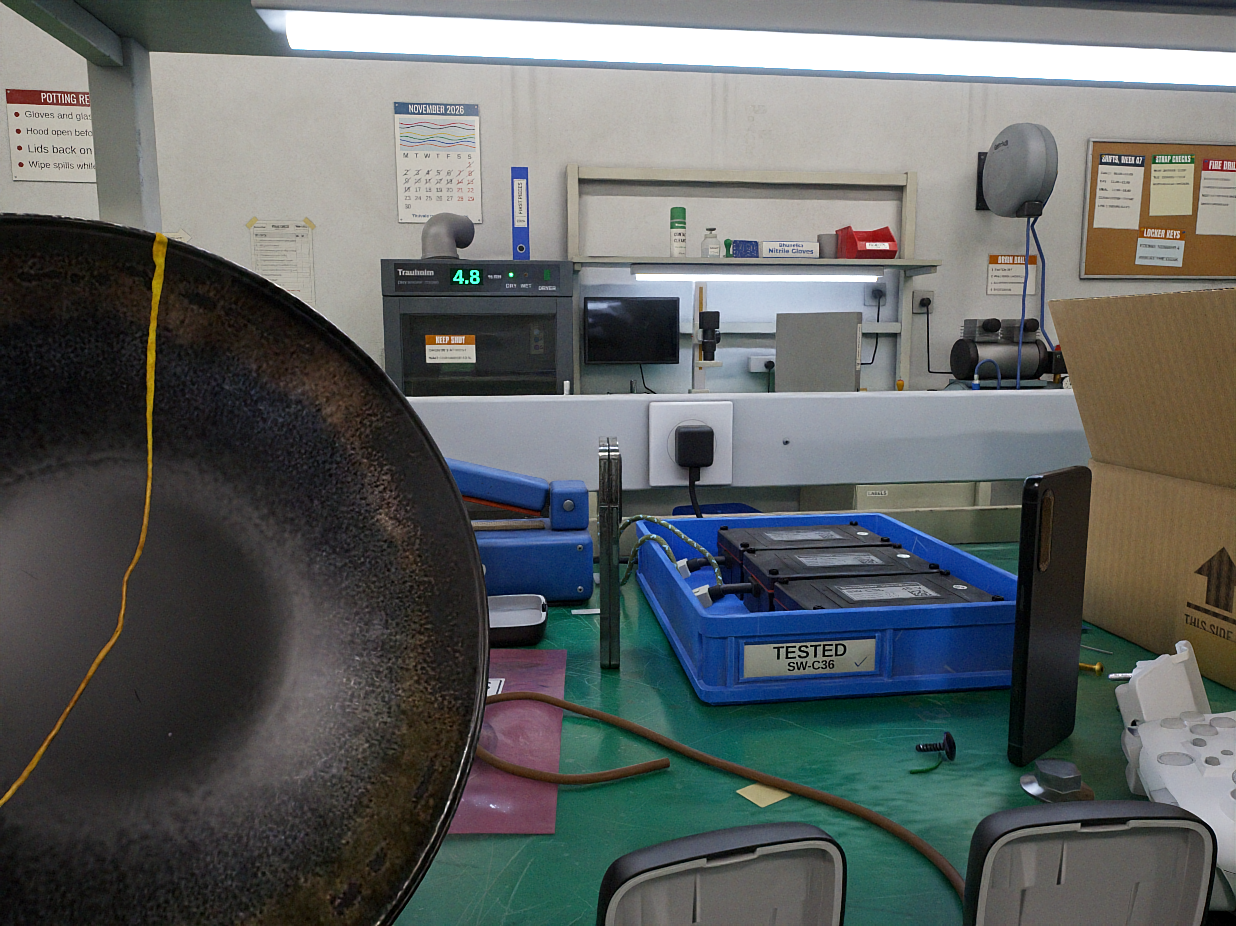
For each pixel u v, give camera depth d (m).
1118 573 0.659
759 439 0.881
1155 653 0.625
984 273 3.474
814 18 0.652
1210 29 0.694
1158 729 0.414
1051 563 0.455
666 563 0.650
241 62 3.015
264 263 3.109
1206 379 0.540
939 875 0.369
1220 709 0.533
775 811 0.419
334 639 0.340
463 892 0.358
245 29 0.743
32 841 0.256
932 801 0.428
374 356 3.204
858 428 0.893
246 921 0.282
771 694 0.536
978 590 0.601
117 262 0.298
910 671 0.550
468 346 2.690
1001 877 0.290
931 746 0.473
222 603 0.316
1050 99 3.415
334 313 3.166
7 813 0.254
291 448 0.344
